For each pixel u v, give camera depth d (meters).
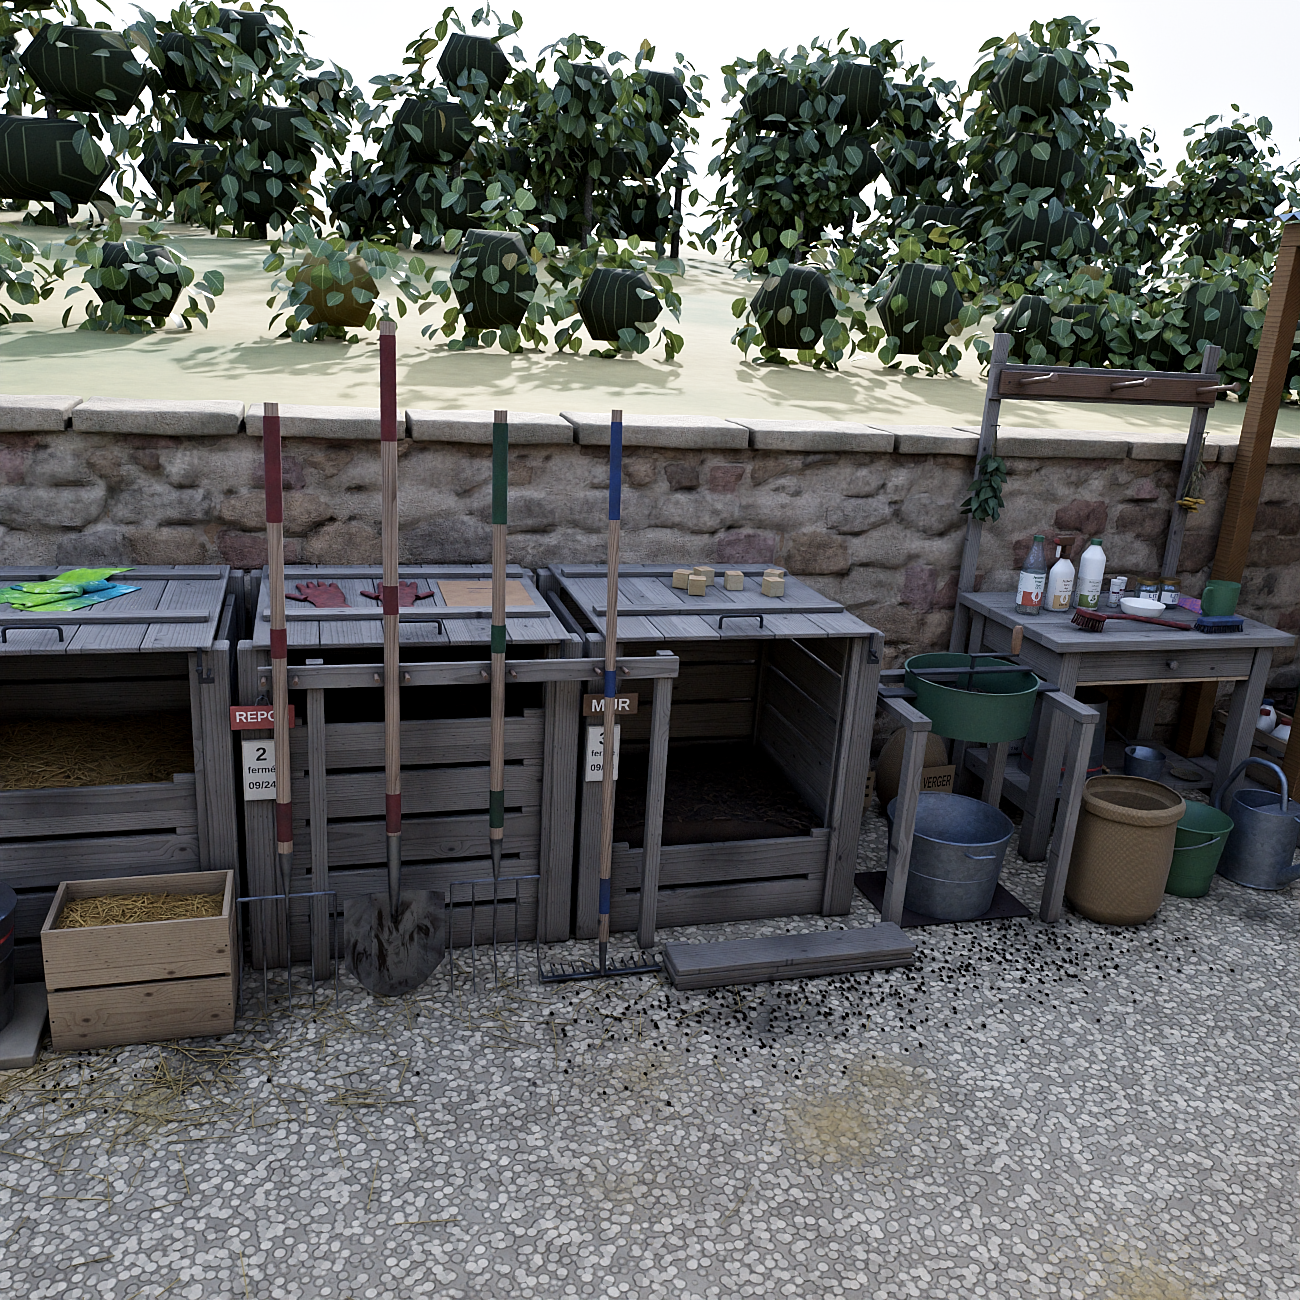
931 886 3.569
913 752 3.293
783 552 4.163
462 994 3.078
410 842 3.147
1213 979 3.379
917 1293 2.242
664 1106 2.704
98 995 2.731
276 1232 2.280
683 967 3.138
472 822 3.179
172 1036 2.815
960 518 4.293
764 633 3.194
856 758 3.428
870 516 4.179
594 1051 2.883
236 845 2.995
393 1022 2.944
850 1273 2.278
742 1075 2.825
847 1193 2.479
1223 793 4.125
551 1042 2.907
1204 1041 3.084
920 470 4.196
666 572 3.742
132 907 2.847
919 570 4.315
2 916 2.668
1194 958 3.482
